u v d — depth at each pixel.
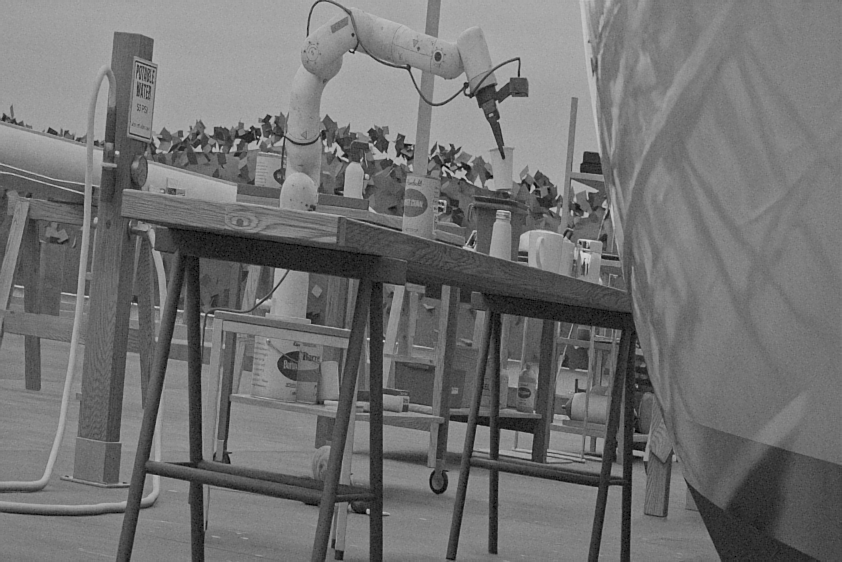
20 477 7.053
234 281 8.202
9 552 5.130
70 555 5.254
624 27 2.766
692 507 10.370
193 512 4.853
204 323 6.201
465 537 7.292
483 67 6.015
